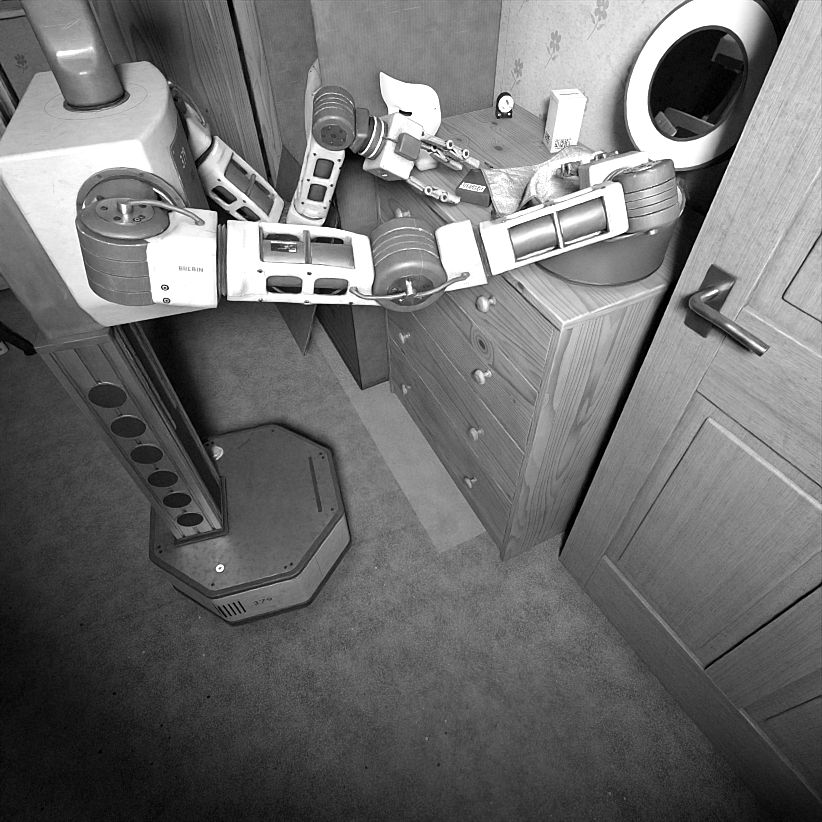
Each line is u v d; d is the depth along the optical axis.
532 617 1.469
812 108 0.588
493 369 1.177
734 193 0.698
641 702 1.330
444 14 1.254
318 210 1.027
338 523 1.402
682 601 1.146
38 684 1.382
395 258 0.660
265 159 2.566
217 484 1.403
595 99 1.225
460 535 1.632
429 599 1.507
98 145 0.611
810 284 0.666
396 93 1.312
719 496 0.936
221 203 1.038
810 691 0.946
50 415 1.975
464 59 1.347
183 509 1.258
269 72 1.618
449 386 1.453
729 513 0.932
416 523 1.661
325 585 1.538
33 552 1.621
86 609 1.506
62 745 1.293
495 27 1.329
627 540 1.244
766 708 1.063
